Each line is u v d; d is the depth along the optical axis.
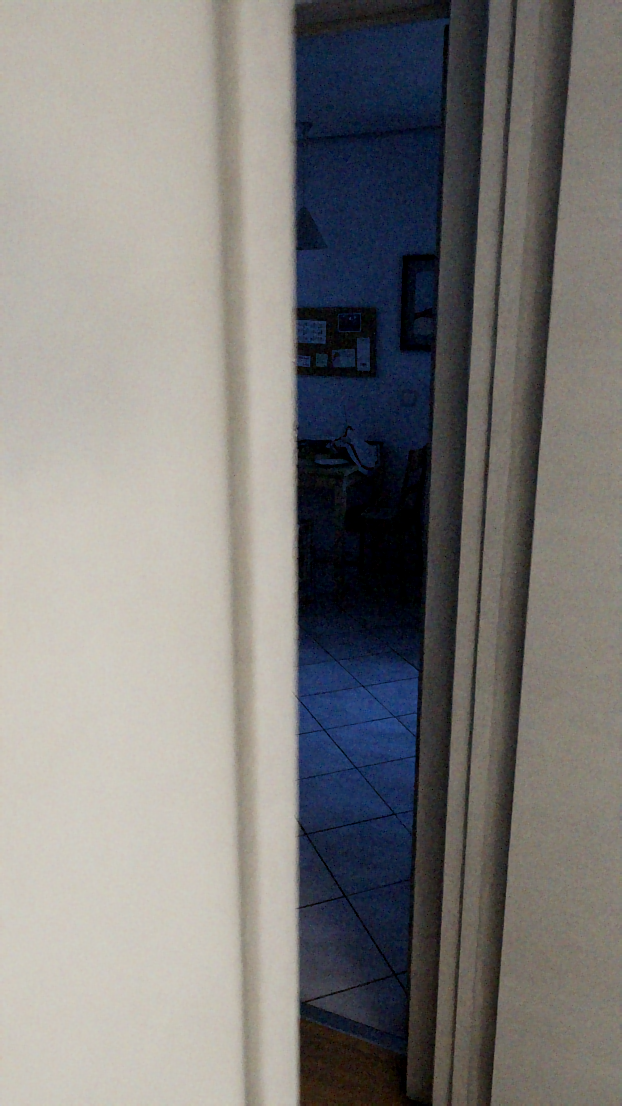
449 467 1.346
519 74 1.060
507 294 1.133
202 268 0.321
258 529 0.364
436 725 1.475
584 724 1.204
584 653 1.178
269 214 0.341
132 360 0.288
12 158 0.229
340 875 2.405
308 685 3.641
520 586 1.241
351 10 1.271
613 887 1.248
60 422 0.258
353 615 4.490
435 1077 1.545
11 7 0.223
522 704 1.239
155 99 0.283
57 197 0.246
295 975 0.477
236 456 0.356
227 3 0.309
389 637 4.182
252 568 0.367
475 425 1.208
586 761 1.217
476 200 1.222
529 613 1.199
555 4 1.035
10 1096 0.273
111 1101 0.330
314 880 2.384
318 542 5.458
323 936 2.170
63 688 0.274
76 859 0.291
